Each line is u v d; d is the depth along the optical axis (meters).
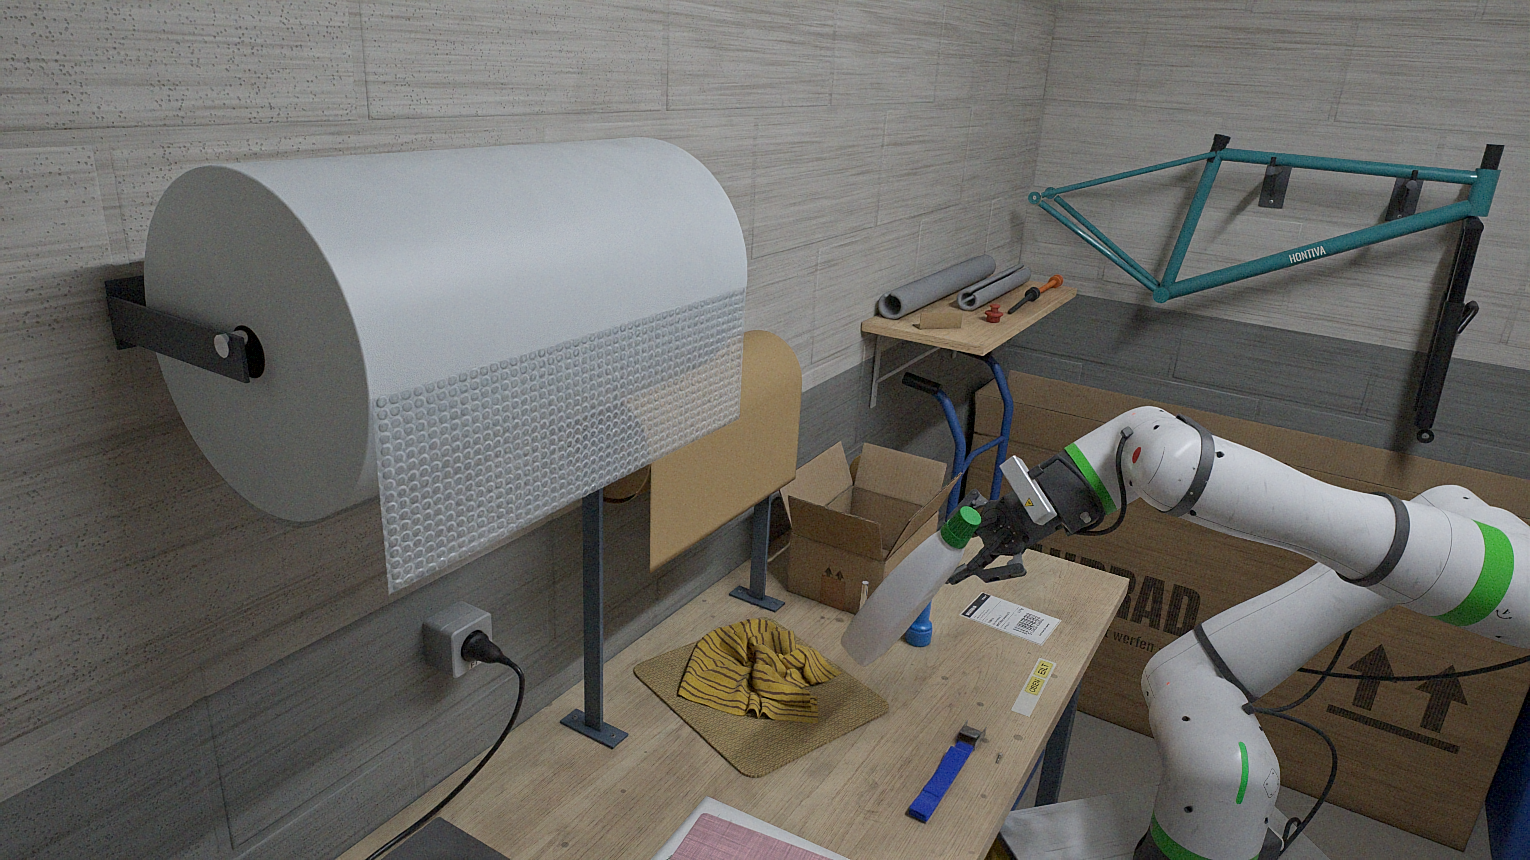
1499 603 1.094
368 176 0.758
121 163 0.809
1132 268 2.720
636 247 0.934
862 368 2.214
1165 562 2.744
